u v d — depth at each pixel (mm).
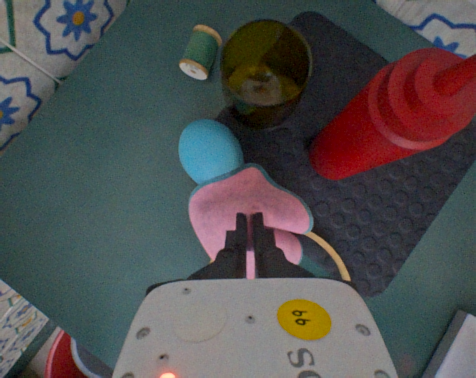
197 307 120
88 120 326
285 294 126
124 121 326
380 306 309
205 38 302
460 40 316
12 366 965
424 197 317
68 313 308
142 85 329
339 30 333
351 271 310
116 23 335
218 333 107
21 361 1010
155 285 157
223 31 335
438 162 320
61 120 326
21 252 314
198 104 327
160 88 329
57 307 309
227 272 153
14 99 349
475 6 278
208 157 261
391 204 316
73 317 308
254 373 92
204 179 272
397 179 318
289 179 318
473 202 319
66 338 909
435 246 315
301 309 117
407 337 307
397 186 318
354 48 331
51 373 866
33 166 321
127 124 325
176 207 318
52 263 313
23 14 296
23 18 299
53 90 389
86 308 309
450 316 309
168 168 321
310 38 332
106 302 309
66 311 309
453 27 309
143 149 323
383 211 316
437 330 307
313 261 313
